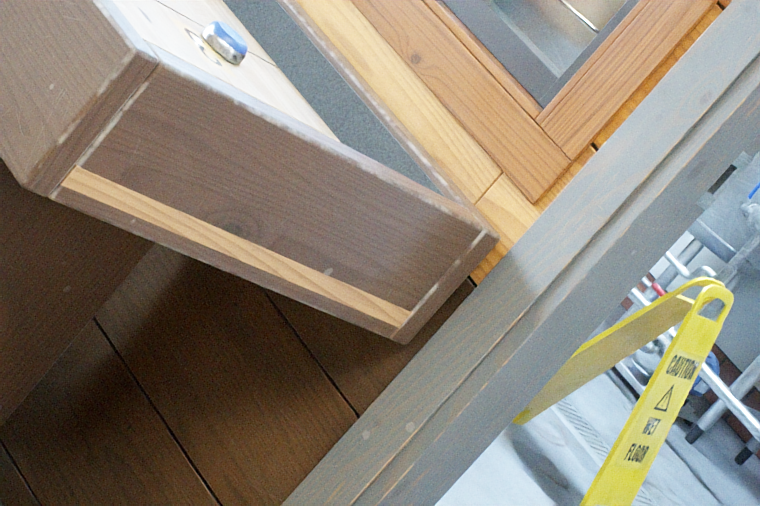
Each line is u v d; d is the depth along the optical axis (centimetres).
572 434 556.1
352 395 267.9
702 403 713.6
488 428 263.7
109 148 212.2
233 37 251.9
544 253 256.3
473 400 257.7
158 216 222.6
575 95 259.7
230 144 221.3
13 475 297.1
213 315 284.3
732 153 253.0
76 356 296.3
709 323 497.0
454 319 261.2
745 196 656.3
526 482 490.5
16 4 216.4
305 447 270.1
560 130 259.7
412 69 275.0
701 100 249.5
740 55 248.2
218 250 231.3
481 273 261.7
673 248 745.4
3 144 212.1
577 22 301.8
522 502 475.6
